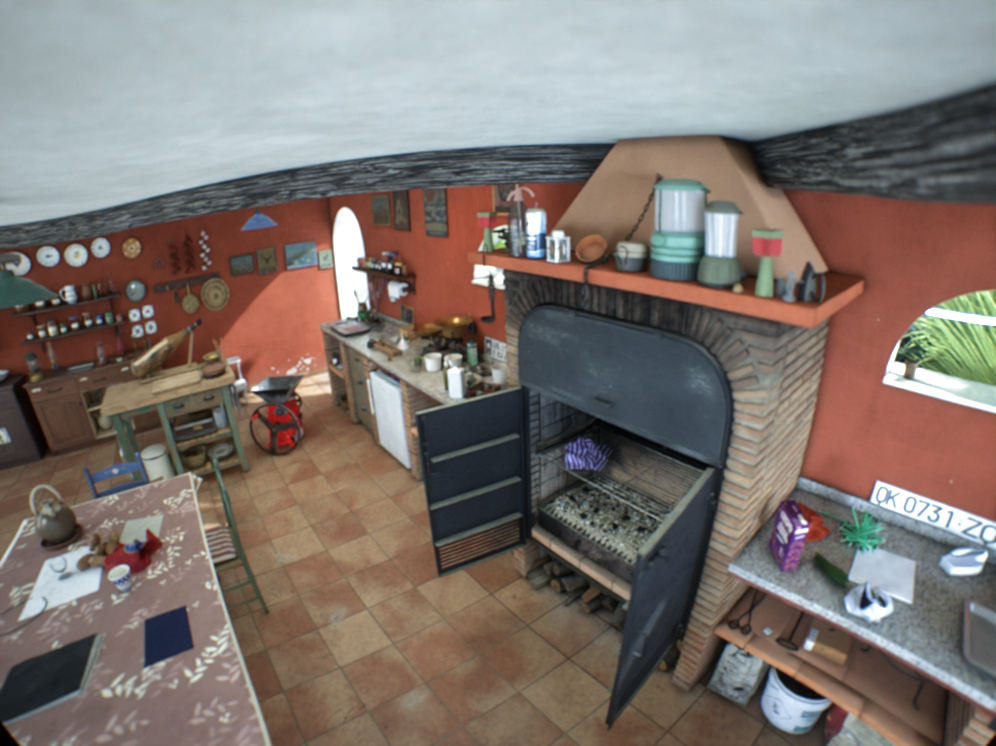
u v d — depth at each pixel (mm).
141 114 677
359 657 2156
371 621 2416
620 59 701
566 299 1999
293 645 2184
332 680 1991
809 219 1705
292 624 2333
